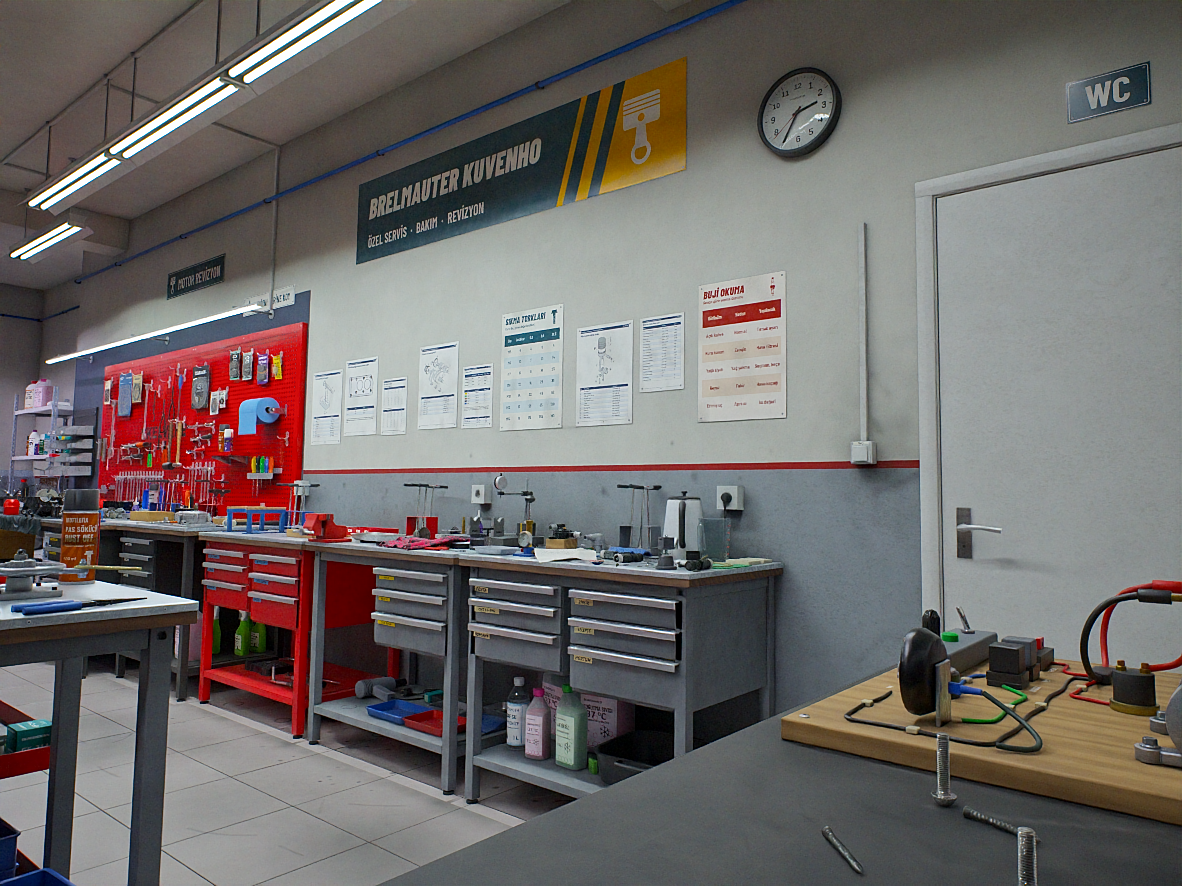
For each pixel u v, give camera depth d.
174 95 3.677
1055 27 2.377
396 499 4.202
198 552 4.740
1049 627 2.284
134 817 1.435
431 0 3.655
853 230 2.728
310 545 3.611
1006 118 2.446
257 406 4.796
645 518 3.192
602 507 3.333
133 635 1.429
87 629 1.344
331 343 4.685
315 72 4.297
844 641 2.652
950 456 2.484
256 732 3.729
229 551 4.095
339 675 4.150
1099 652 2.205
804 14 2.900
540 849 0.466
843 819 0.516
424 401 4.106
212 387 5.507
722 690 2.538
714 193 3.090
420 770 3.249
